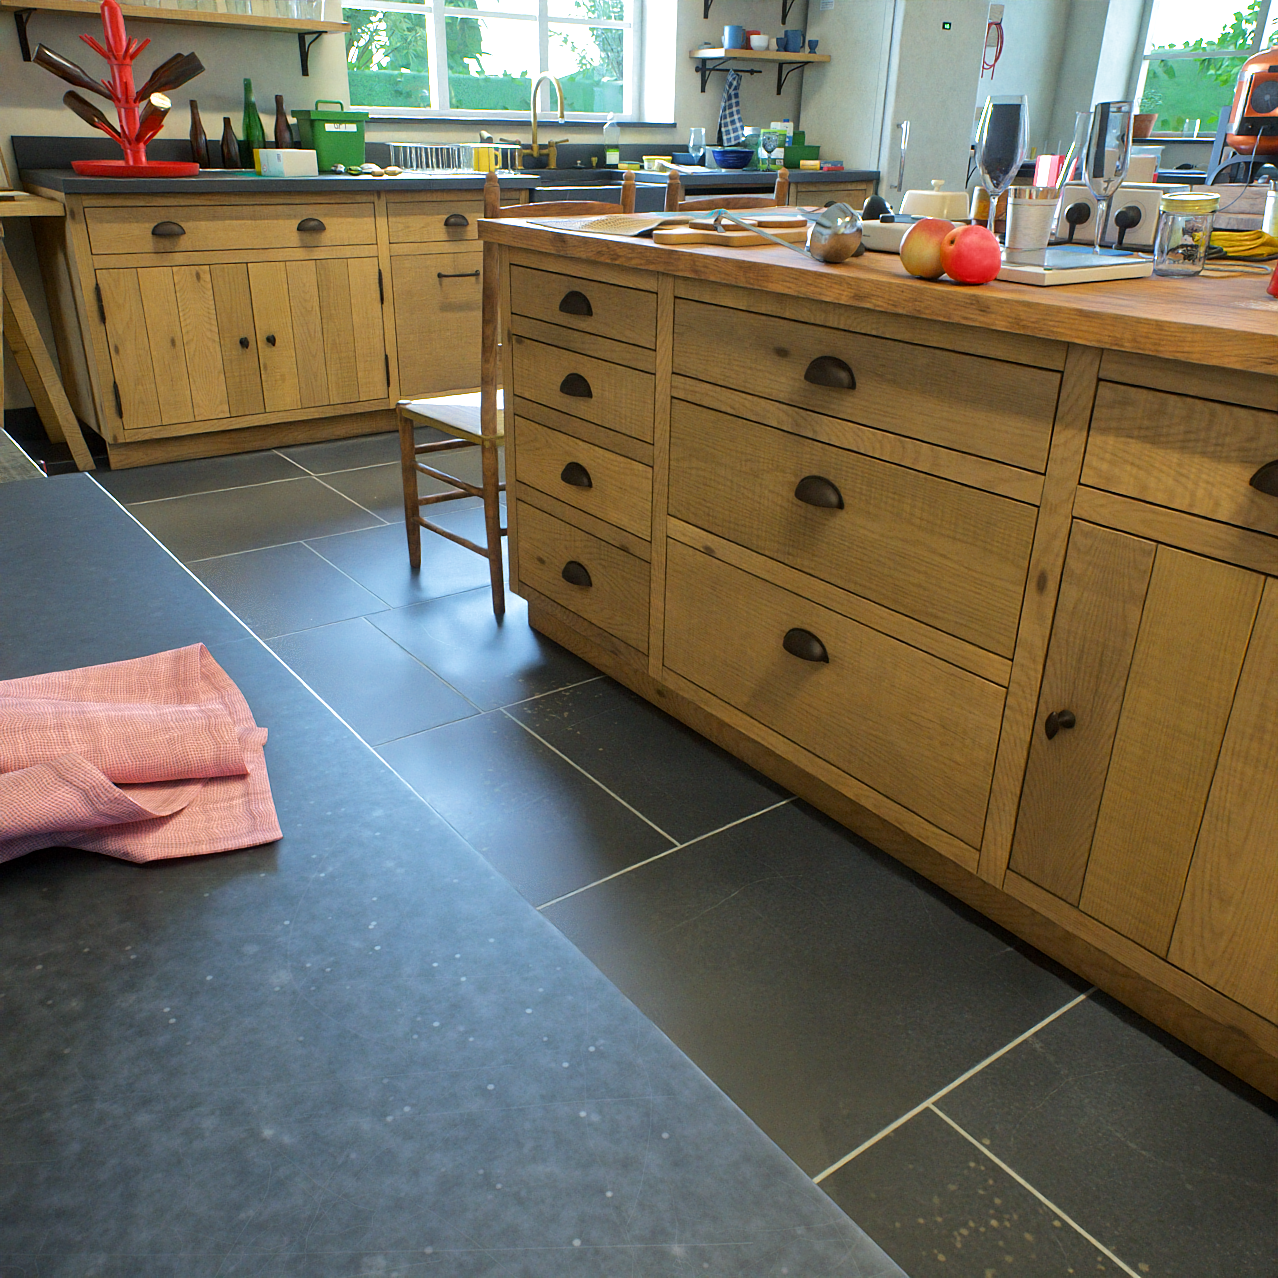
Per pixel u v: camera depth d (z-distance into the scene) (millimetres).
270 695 425
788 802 2031
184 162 4138
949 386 1512
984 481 1502
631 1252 219
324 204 3909
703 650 2094
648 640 2237
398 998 280
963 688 1613
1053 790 1529
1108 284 1500
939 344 1510
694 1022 1531
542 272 2235
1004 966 1646
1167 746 1378
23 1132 243
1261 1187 1318
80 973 287
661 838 1921
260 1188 231
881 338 1588
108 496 640
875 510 1669
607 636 2355
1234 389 1219
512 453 2498
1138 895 1461
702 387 1922
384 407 4292
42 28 3782
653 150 5285
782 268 1667
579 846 1896
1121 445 1335
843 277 1578
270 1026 271
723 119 5404
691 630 2110
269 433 4115
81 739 351
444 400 2910
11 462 789
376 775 374
